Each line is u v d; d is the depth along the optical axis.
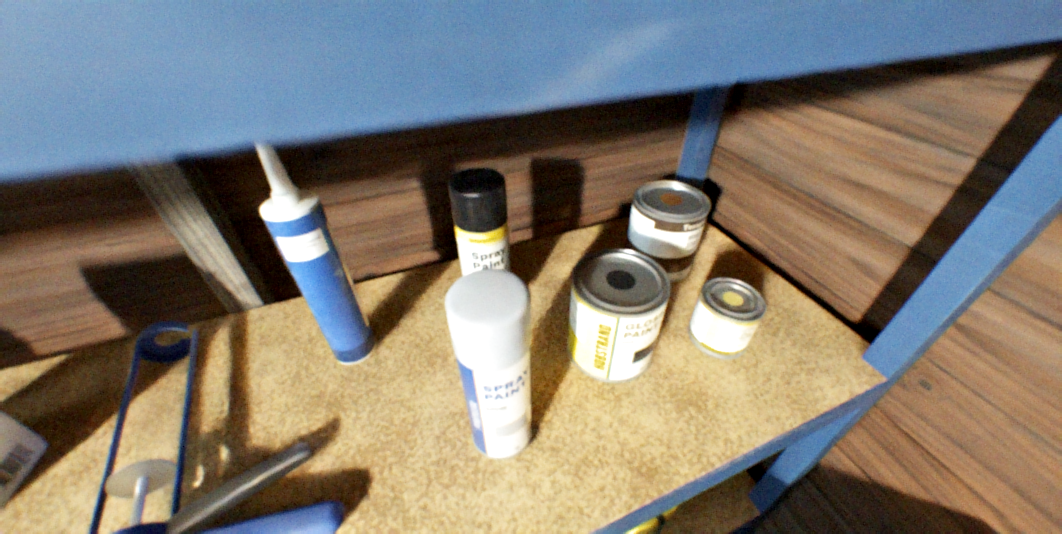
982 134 0.401
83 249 0.476
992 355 0.434
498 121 0.582
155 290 0.531
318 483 0.371
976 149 0.407
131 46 0.061
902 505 0.563
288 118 0.075
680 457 0.391
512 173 0.644
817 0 0.107
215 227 0.474
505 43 0.082
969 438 0.471
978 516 0.481
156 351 0.475
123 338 0.551
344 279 0.418
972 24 0.139
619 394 0.446
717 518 0.720
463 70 0.082
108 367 0.472
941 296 0.396
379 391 0.448
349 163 0.534
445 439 0.405
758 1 0.100
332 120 0.078
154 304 0.541
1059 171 0.308
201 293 0.557
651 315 0.396
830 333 0.518
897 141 0.469
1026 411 0.418
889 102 0.467
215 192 0.491
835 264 0.573
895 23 0.124
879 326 0.539
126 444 0.399
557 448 0.398
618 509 0.355
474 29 0.079
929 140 0.442
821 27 0.113
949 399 0.480
